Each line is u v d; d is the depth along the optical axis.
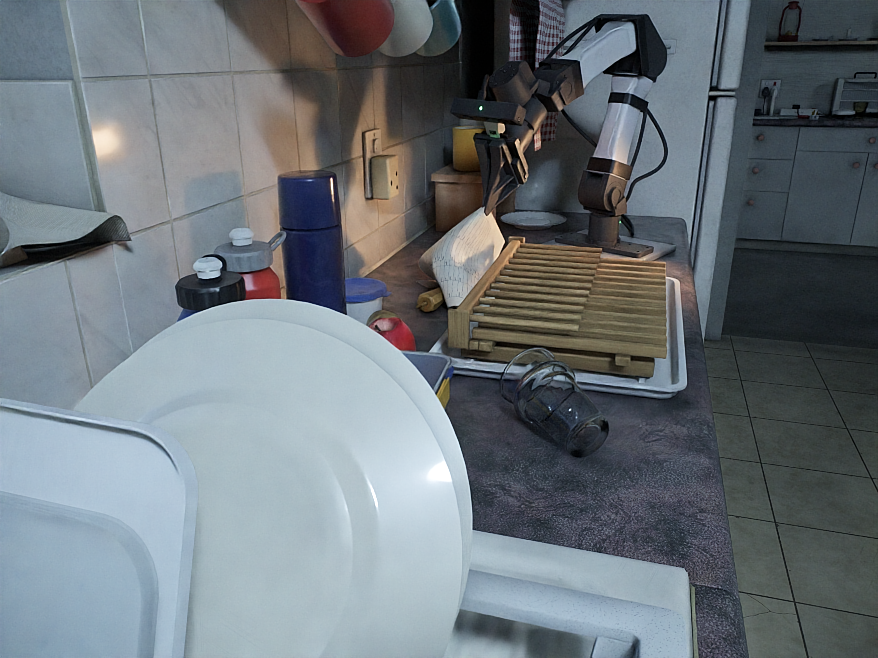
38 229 0.622
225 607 0.349
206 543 0.358
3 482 0.310
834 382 2.883
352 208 1.227
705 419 0.781
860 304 3.770
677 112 1.720
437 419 0.384
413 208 1.549
